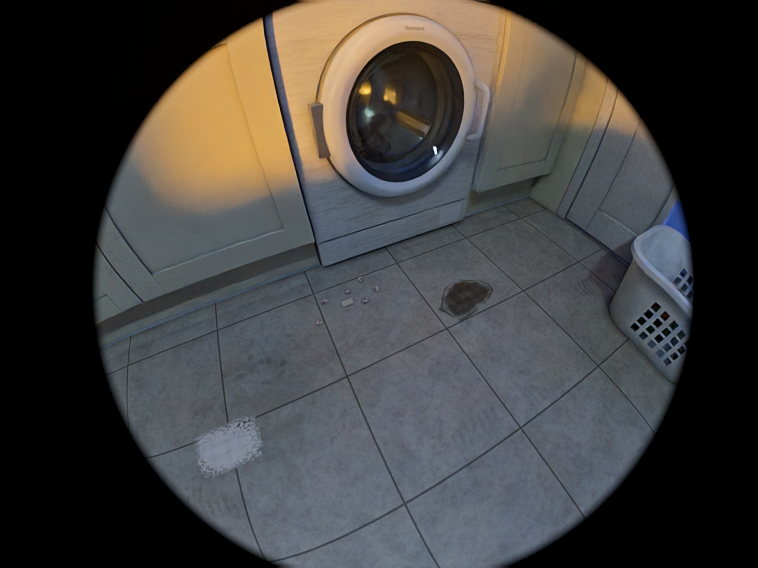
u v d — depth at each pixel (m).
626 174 0.801
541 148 0.944
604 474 0.481
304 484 0.497
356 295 0.825
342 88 0.505
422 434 0.564
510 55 0.617
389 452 0.541
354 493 0.489
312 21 0.423
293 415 0.590
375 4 0.442
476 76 0.656
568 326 0.741
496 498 0.476
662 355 0.606
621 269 0.897
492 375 0.651
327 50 0.476
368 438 0.559
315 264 0.902
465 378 0.647
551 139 0.934
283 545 0.418
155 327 0.743
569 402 0.597
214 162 0.506
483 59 0.628
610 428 0.548
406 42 0.498
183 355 0.684
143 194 0.469
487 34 0.578
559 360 0.672
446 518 0.457
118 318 0.660
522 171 0.975
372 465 0.524
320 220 0.756
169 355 0.682
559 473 0.497
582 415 0.575
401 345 0.709
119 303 0.577
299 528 0.442
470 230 1.040
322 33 0.448
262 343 0.714
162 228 0.536
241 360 0.679
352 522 0.454
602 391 0.609
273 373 0.657
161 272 0.593
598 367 0.653
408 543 0.430
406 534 0.440
